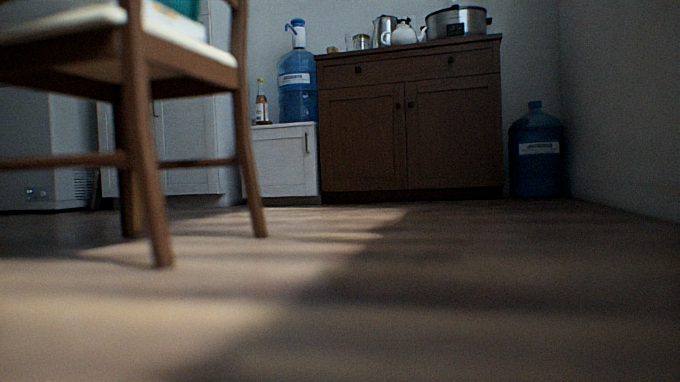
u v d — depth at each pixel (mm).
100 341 433
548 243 888
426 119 2253
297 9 2808
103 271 788
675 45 1102
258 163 2497
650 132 1267
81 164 830
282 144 2454
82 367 372
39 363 385
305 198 2514
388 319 464
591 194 1837
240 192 2761
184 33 1054
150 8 947
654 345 369
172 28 1013
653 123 1245
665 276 591
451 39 2181
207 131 2511
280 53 2851
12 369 374
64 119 2721
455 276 641
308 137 2403
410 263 747
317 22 2776
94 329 470
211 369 358
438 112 2235
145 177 785
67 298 607
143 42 797
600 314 451
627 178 1459
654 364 334
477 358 358
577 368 333
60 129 2691
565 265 683
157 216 784
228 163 1158
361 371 343
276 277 683
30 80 1013
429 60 2236
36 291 655
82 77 1147
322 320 469
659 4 1182
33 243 1235
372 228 1258
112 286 668
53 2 879
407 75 2261
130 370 363
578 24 2003
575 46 2069
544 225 1167
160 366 368
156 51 846
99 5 845
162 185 2606
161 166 1135
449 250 855
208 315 503
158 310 531
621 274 612
